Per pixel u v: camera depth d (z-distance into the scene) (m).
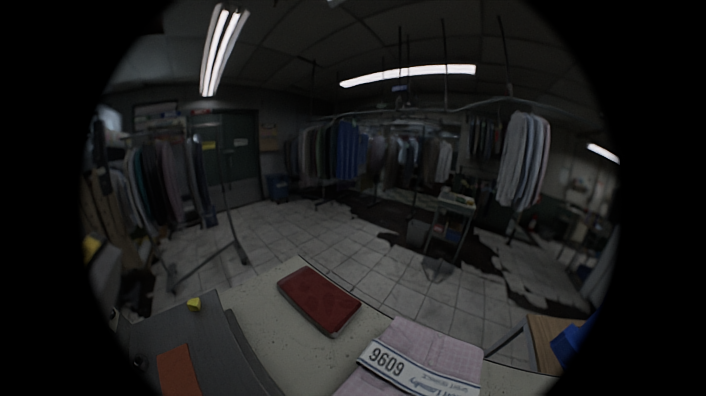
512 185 0.726
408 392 0.131
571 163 1.346
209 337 0.155
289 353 0.219
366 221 2.823
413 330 0.231
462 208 1.470
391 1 0.634
